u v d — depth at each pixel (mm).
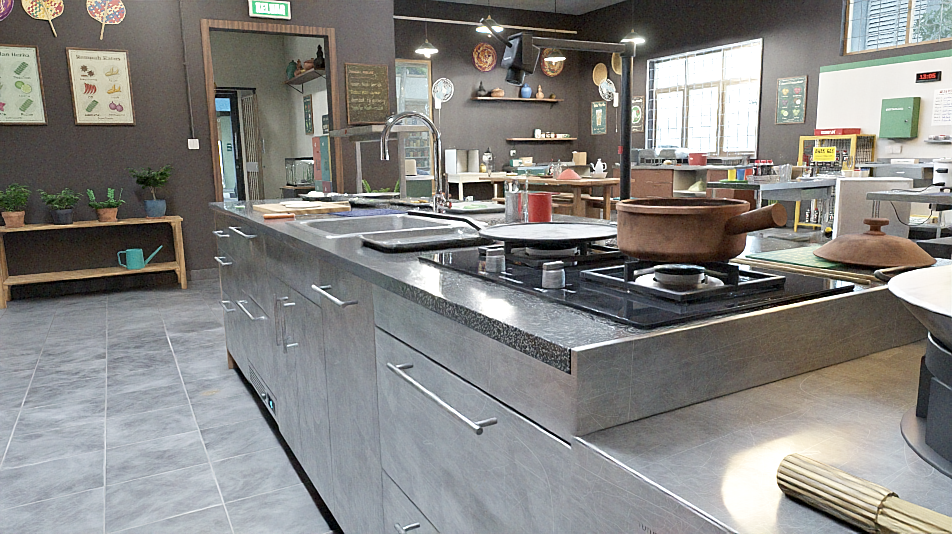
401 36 11093
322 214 2437
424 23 11261
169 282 6042
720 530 564
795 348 912
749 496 605
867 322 991
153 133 5817
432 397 1027
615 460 682
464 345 1006
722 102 10134
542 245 1319
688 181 10535
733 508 585
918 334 1068
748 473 647
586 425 742
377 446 1428
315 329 1799
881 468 652
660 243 956
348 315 1517
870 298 986
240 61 9916
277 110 10276
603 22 12180
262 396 2574
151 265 5829
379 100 6781
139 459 2486
